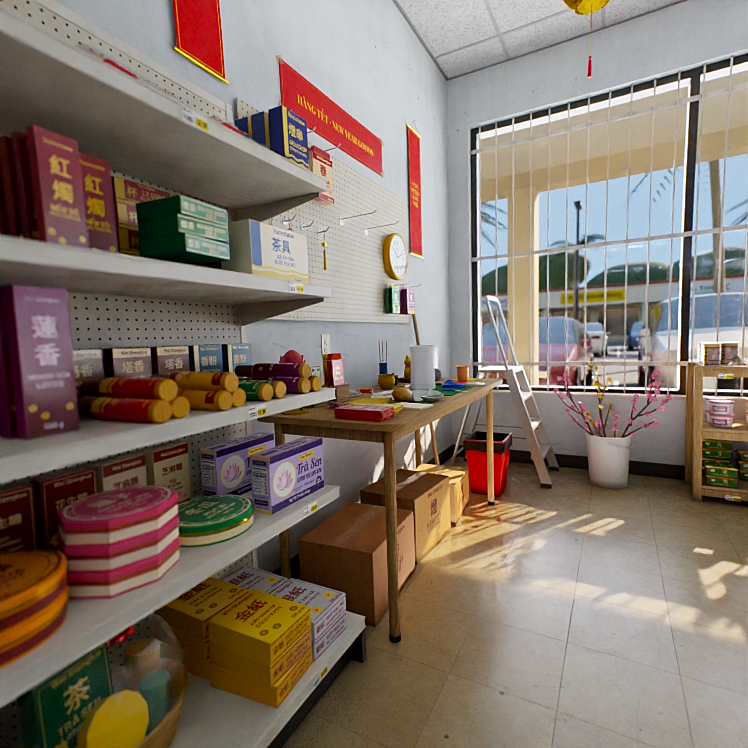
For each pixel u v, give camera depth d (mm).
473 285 3737
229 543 1089
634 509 2643
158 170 1204
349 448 2378
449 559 2112
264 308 1549
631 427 3244
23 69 770
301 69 2005
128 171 1208
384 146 2706
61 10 1107
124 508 928
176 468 1294
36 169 816
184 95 1401
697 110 2989
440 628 1629
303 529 2036
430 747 1179
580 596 1804
